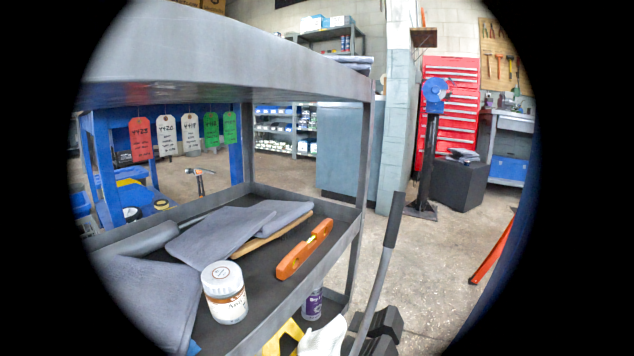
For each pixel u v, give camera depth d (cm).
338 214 62.1
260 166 290.3
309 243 45.9
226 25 14.6
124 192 107.2
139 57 10.0
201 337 24.5
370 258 110.2
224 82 15.6
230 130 76.9
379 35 268.0
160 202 122.2
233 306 27.1
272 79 20.1
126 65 9.4
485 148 224.0
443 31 222.0
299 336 50.4
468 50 211.1
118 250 34.1
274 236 47.9
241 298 28.3
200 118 72.0
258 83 18.6
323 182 188.0
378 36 269.1
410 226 141.3
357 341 40.8
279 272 37.2
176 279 32.2
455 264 97.9
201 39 13.1
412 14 136.9
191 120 63.0
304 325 59.3
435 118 142.9
